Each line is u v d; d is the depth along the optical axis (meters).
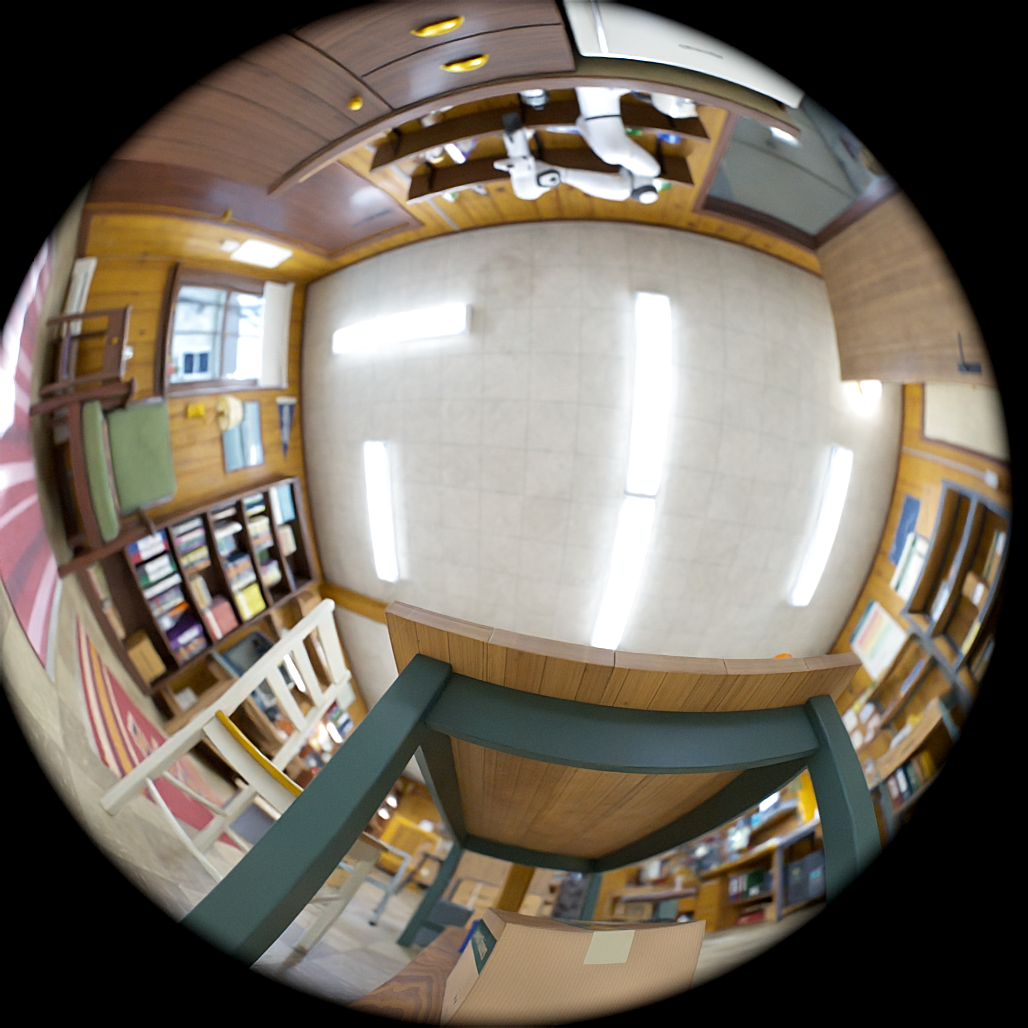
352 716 3.390
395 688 0.332
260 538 1.901
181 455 1.335
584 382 1.627
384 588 2.664
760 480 1.400
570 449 1.776
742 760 0.190
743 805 0.224
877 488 0.948
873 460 0.928
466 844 0.750
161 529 1.100
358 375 2.092
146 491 0.946
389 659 3.035
